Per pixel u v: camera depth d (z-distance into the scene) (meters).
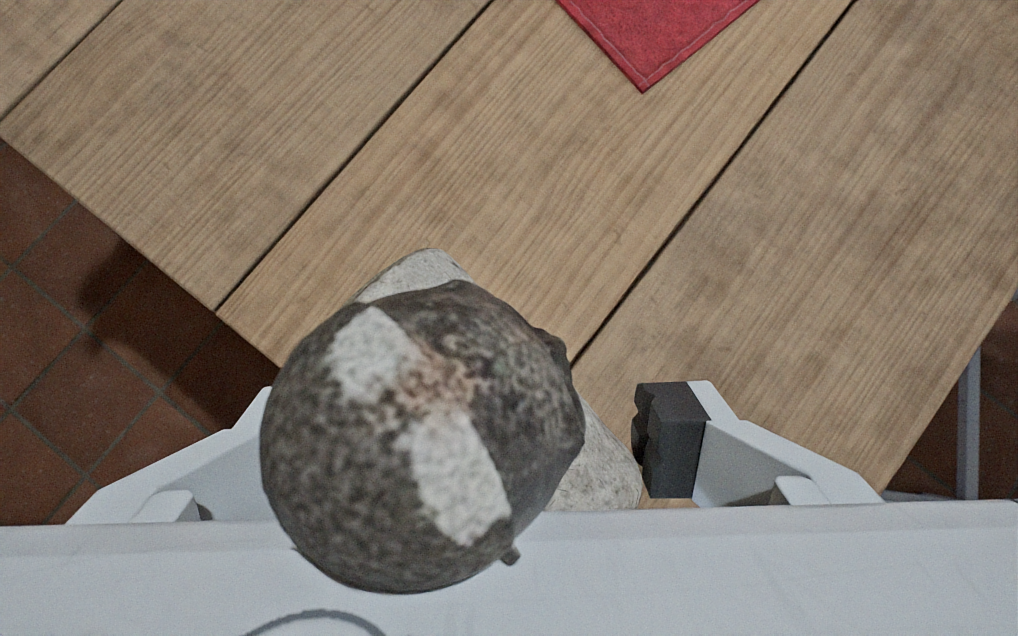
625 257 0.375
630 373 0.363
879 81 0.397
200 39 0.394
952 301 0.373
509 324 0.052
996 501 0.068
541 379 0.050
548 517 0.064
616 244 0.376
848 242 0.378
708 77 0.395
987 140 0.391
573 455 0.053
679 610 0.052
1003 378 1.196
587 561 0.057
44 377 1.166
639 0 0.399
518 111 0.389
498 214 0.378
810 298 0.372
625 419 0.358
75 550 0.057
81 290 1.194
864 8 0.405
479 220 0.377
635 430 0.116
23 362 1.170
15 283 1.195
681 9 0.399
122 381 1.167
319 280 0.369
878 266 0.376
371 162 0.382
